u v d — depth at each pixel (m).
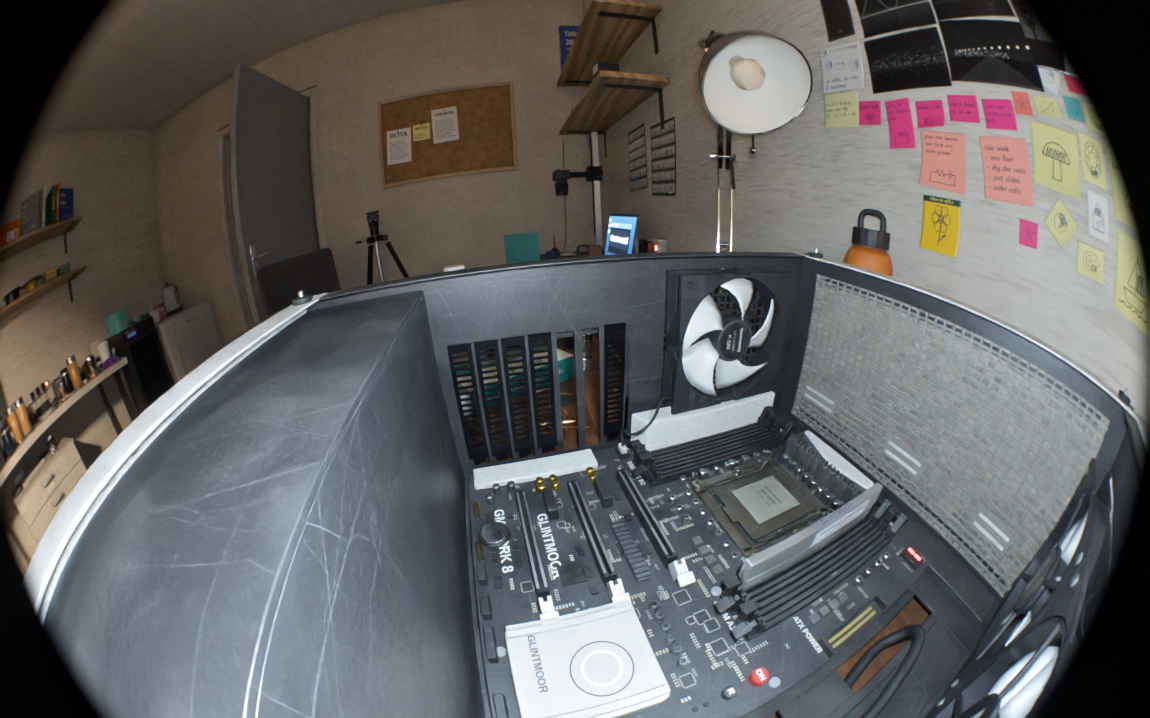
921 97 0.202
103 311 0.908
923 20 0.122
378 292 0.232
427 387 0.212
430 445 0.192
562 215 2.011
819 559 0.178
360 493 0.085
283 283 1.056
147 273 1.346
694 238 0.931
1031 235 0.119
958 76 0.128
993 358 0.126
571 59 1.165
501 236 2.008
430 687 0.081
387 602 0.079
